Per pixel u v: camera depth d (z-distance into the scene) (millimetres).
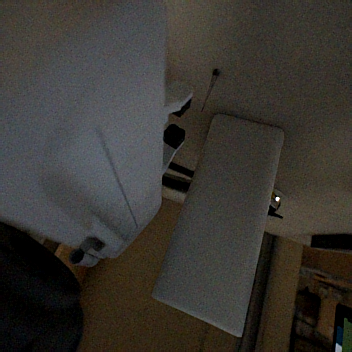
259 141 231
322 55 147
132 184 114
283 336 792
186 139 348
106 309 963
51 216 54
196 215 207
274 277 866
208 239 199
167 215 1097
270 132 232
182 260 193
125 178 102
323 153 251
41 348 71
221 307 178
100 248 135
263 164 220
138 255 1037
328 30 132
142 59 63
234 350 788
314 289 2684
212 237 199
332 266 2000
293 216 543
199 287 185
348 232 503
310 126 217
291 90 184
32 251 118
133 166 102
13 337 66
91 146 70
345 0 116
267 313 823
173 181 471
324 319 2353
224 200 211
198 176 222
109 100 61
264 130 234
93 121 61
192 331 904
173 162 483
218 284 184
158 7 57
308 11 126
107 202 106
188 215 207
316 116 201
